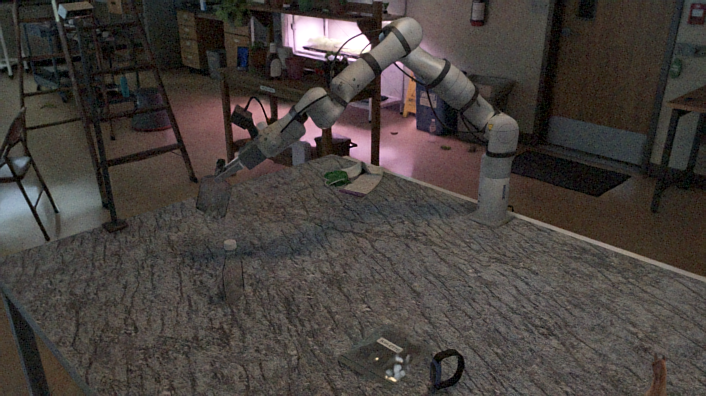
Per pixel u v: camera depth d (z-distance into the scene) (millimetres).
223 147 5241
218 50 8010
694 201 4132
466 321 1354
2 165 3326
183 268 1577
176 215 1887
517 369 1201
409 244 1703
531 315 1376
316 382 1165
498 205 1799
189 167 4436
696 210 3992
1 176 3393
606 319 1361
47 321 1355
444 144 5318
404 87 6217
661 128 4445
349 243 1709
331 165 2315
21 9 8307
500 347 1267
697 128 4159
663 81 4331
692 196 4214
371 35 3616
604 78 4766
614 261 1611
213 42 8022
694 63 4160
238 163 1475
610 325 1340
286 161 4105
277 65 3851
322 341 1286
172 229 1794
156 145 5294
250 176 4582
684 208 4022
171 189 4338
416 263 1601
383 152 5113
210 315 1376
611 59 4683
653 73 4484
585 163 4853
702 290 1476
